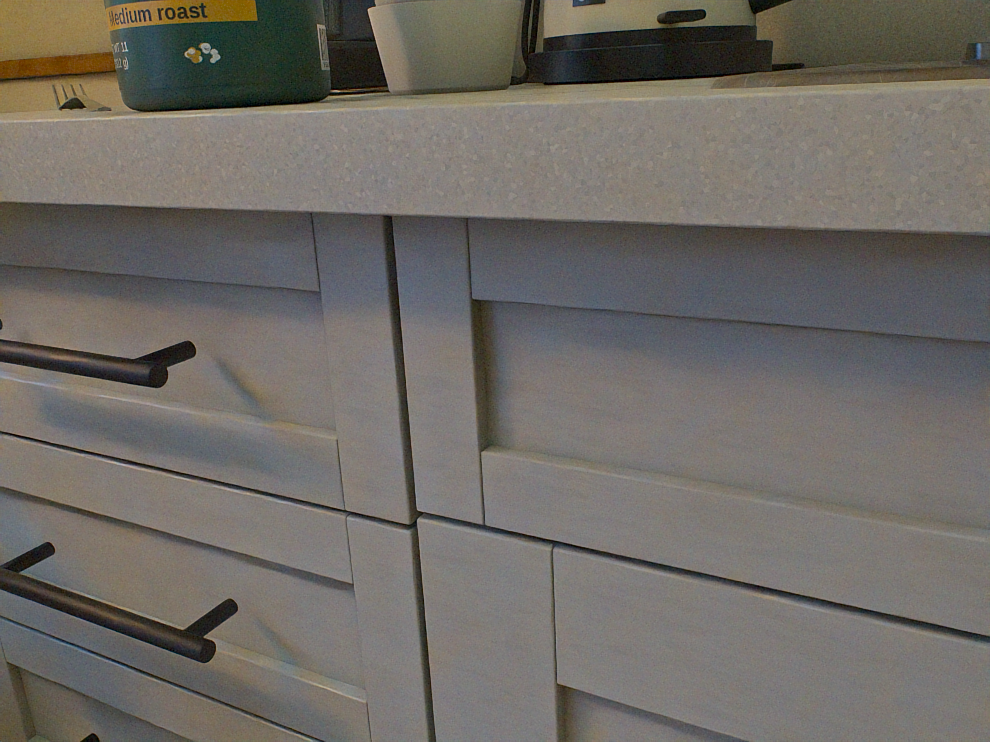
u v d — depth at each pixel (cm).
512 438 38.3
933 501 30.6
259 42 40.9
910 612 31.3
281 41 41.6
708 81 46.3
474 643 42.0
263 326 43.5
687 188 26.6
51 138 39.6
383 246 37.6
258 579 49.6
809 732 34.8
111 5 41.2
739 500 33.2
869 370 30.3
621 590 37.0
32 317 52.4
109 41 121.3
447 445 39.1
